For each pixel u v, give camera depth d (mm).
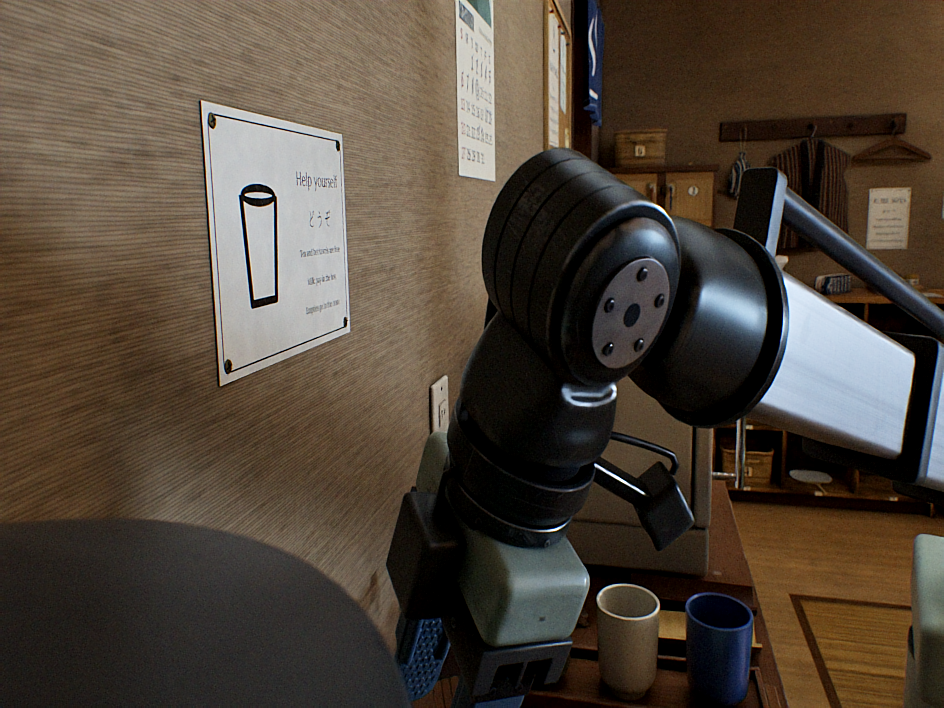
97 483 364
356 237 681
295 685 108
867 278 460
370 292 718
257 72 505
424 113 883
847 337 389
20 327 318
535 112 1755
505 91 1382
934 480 477
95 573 128
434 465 336
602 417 290
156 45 402
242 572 142
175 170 419
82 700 94
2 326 309
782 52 3745
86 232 354
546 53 1863
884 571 3005
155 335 404
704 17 3807
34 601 118
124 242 380
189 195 432
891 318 3780
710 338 297
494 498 286
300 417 576
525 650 297
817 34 3697
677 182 3563
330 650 120
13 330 314
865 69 3670
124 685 98
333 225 628
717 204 3918
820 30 3692
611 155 4010
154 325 404
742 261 319
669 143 3932
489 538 295
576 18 3231
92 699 94
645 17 3874
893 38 3623
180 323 426
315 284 595
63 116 339
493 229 284
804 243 3759
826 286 3521
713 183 3520
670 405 340
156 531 164
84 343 354
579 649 831
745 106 3820
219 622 119
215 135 455
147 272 397
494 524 293
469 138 1103
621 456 990
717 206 3919
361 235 693
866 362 408
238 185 482
